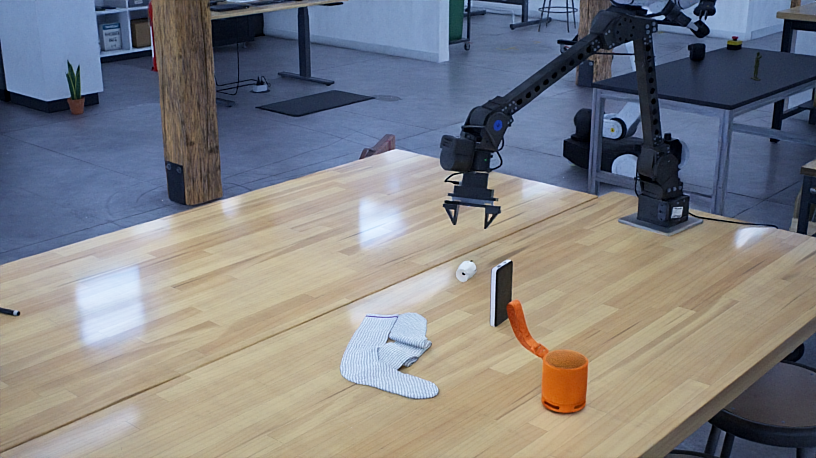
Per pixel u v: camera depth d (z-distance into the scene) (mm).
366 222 2674
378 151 5103
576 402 1738
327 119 7864
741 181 6315
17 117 7960
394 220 2688
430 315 2127
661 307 2161
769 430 2148
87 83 8256
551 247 2497
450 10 10361
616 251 2470
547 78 2313
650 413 1748
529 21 12180
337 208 2783
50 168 6634
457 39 10566
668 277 2316
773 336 2028
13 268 2380
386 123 7738
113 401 1793
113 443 1663
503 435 1682
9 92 8481
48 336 2039
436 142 7212
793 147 7055
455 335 2037
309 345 1997
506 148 7056
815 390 2301
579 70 8949
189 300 2204
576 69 8982
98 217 5718
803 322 2088
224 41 10559
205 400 1795
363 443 1661
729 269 2359
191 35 5628
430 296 2219
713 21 11353
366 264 2396
